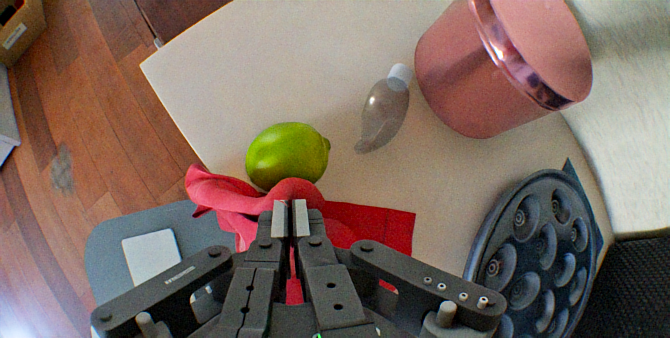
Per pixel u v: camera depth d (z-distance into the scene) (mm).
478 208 306
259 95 282
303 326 70
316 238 108
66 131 854
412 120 309
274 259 97
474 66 230
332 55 305
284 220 126
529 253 284
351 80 304
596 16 231
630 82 233
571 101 187
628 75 231
